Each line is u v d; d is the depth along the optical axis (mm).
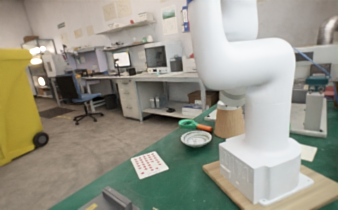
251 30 393
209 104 2615
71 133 2951
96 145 2434
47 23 5725
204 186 412
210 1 270
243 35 395
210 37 280
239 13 381
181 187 417
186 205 366
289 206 325
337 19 1178
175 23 3007
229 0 382
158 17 3179
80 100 3190
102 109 4183
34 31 6478
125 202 357
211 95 2583
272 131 338
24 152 2369
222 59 286
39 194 1619
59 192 1614
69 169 1948
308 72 1226
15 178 1901
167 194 401
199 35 292
